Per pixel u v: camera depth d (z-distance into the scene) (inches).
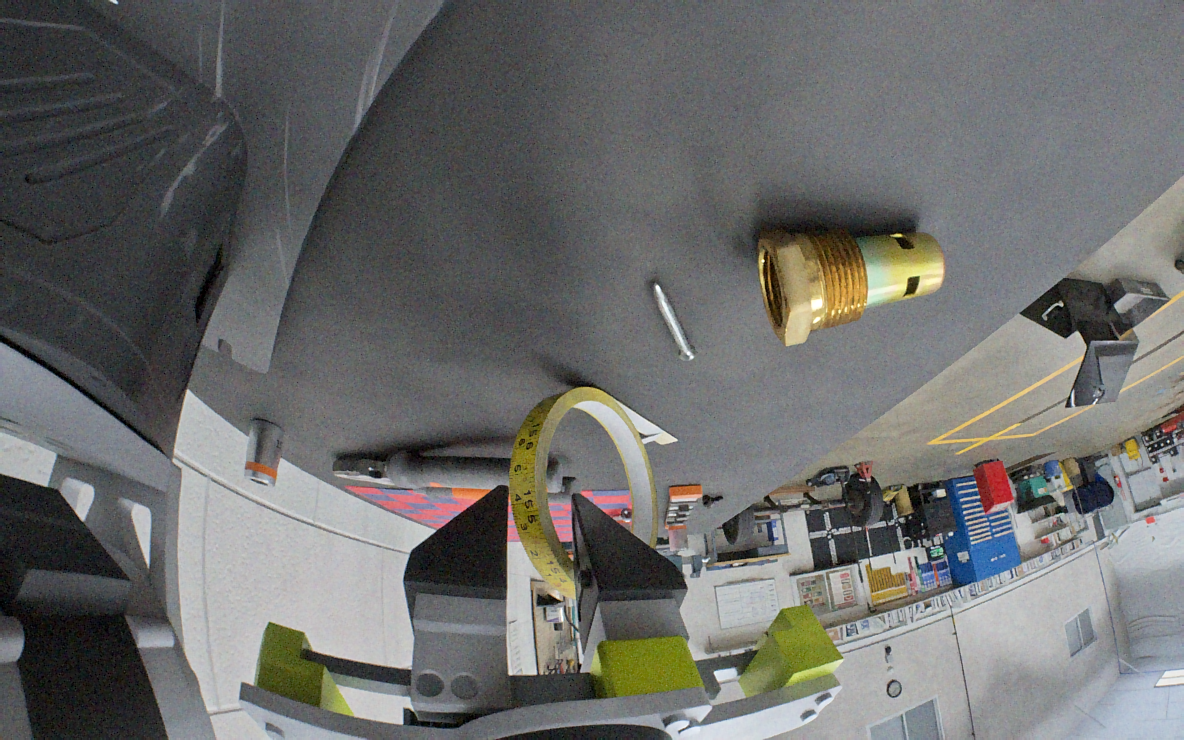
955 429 172.95
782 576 261.08
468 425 7.44
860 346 7.15
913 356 7.85
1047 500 355.66
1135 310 90.56
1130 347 70.61
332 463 8.08
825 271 3.90
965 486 320.06
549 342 5.48
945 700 256.17
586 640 4.05
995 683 276.44
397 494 11.37
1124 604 375.03
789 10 2.29
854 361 7.65
